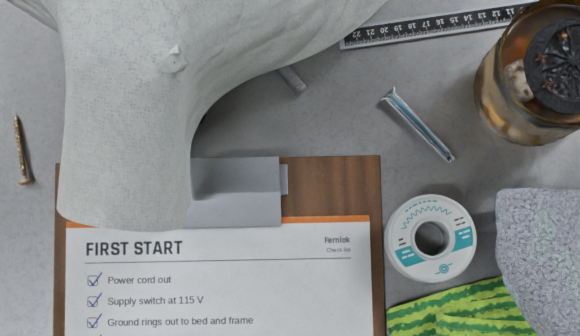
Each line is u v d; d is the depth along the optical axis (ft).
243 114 1.966
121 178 1.393
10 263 1.945
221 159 1.875
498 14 1.960
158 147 1.417
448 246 1.805
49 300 1.931
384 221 1.923
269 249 1.913
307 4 1.648
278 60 1.778
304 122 1.958
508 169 1.927
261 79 1.975
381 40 1.963
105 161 1.384
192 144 1.962
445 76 1.959
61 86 1.992
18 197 1.963
